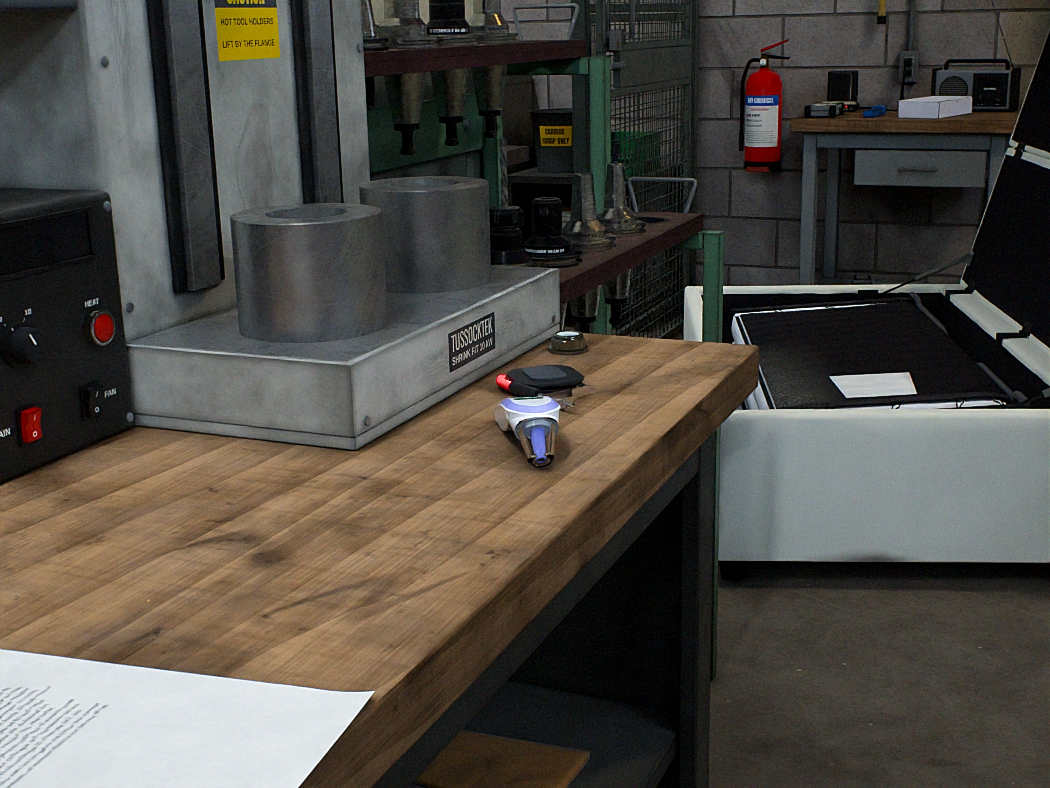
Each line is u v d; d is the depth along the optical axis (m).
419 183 1.383
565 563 0.904
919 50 5.238
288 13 1.316
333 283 1.113
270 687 0.686
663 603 1.451
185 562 0.852
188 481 1.005
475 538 0.880
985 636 2.746
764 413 2.914
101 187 1.098
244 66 1.258
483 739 1.408
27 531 0.912
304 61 1.339
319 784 0.625
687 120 5.304
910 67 5.223
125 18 1.102
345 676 0.698
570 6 2.376
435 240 1.302
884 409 2.919
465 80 2.065
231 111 1.245
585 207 2.026
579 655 1.509
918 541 2.954
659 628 1.461
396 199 1.294
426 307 1.248
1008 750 2.321
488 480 0.991
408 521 0.913
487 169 2.496
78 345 1.069
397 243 1.306
